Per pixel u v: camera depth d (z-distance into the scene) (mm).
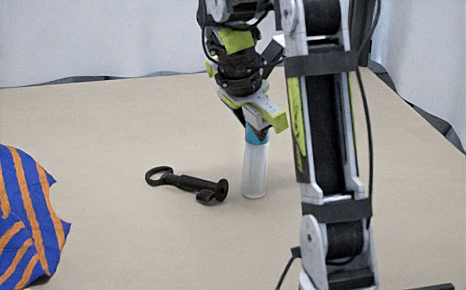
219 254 1424
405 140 1787
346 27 1132
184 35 1987
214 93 1938
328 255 1136
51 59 1940
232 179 1627
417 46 1888
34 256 1355
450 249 1463
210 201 1559
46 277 1354
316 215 1134
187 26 1979
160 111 1852
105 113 1834
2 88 2016
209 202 1556
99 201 1544
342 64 1126
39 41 1909
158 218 1506
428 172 1679
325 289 1124
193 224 1495
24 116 1807
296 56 1126
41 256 1396
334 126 1179
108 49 1966
